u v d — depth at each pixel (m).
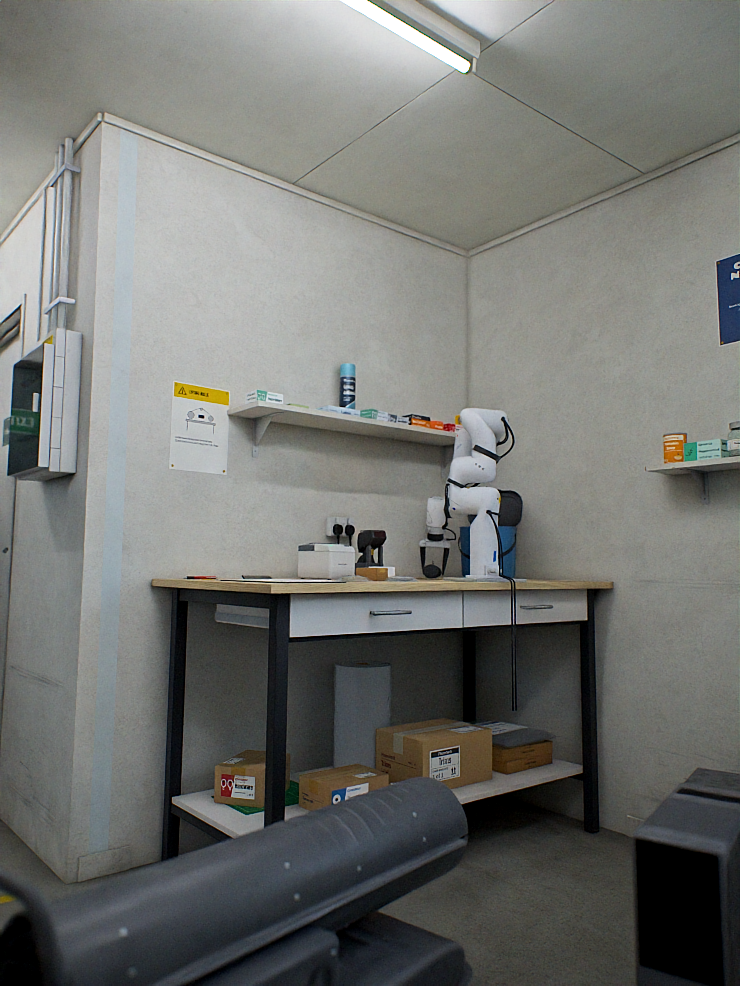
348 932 1.456
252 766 2.363
